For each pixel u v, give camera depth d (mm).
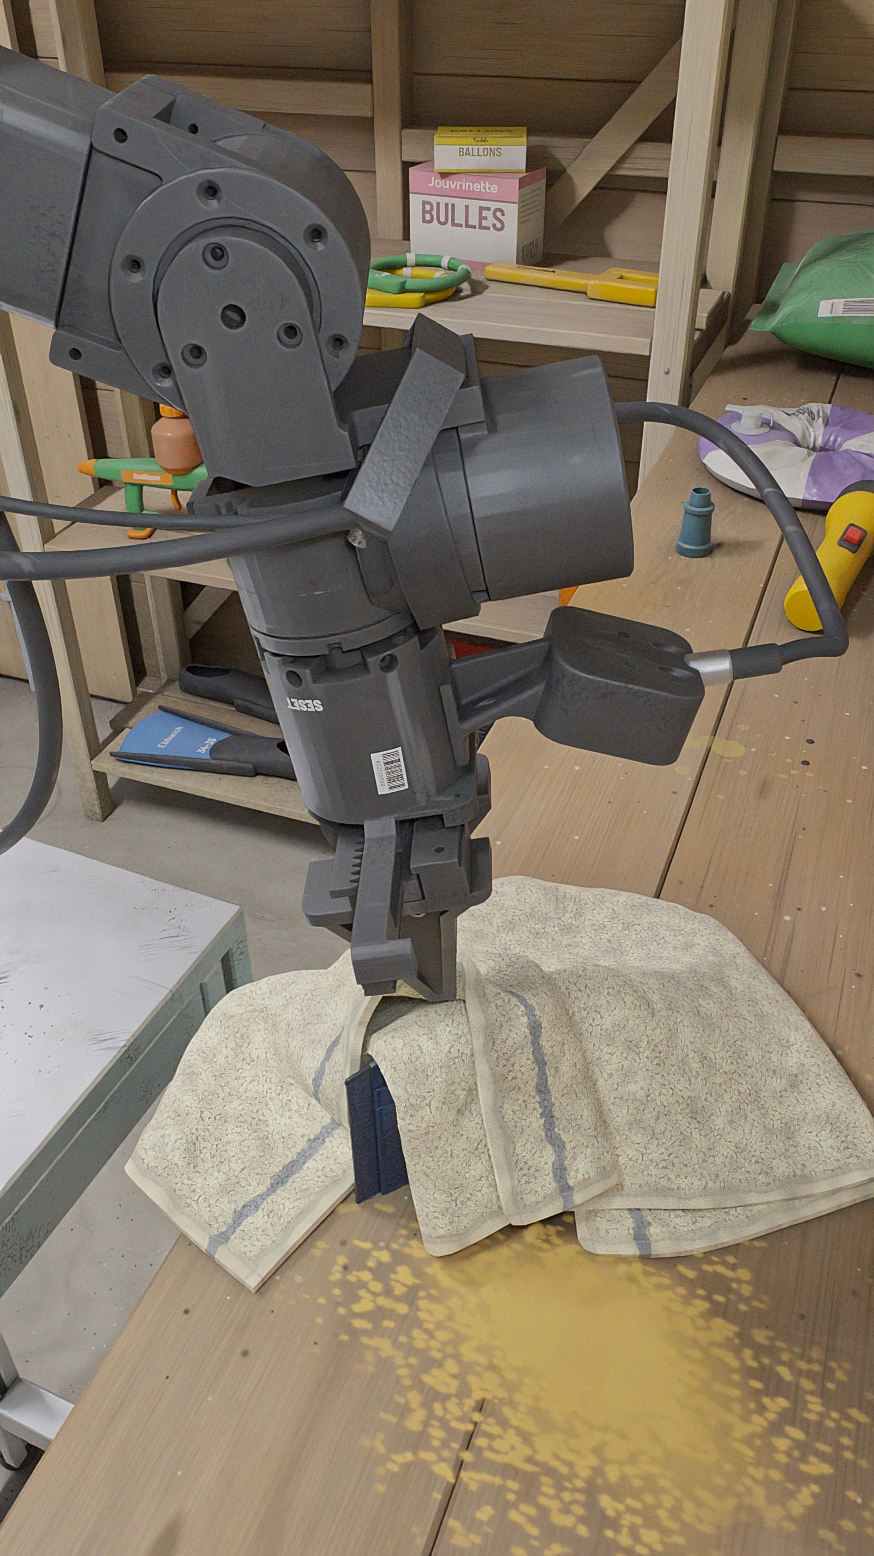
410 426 297
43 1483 394
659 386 1285
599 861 646
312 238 277
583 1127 448
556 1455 401
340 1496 391
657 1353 427
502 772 711
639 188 1535
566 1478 395
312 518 292
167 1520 385
